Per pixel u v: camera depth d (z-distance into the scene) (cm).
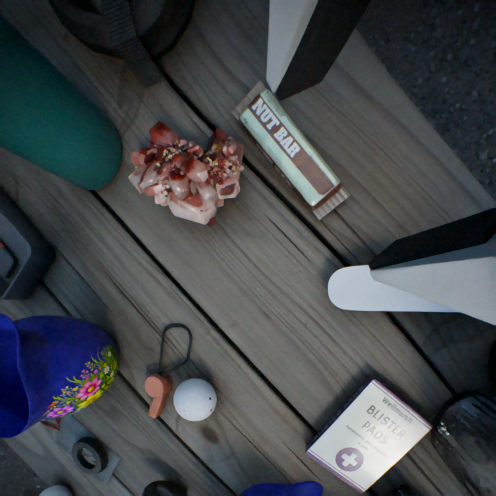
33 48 17.8
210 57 21.7
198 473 32.1
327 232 23.7
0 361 23.8
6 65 16.0
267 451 29.8
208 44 21.6
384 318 24.6
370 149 21.4
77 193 26.6
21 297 29.4
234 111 21.7
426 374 25.1
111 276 28.1
